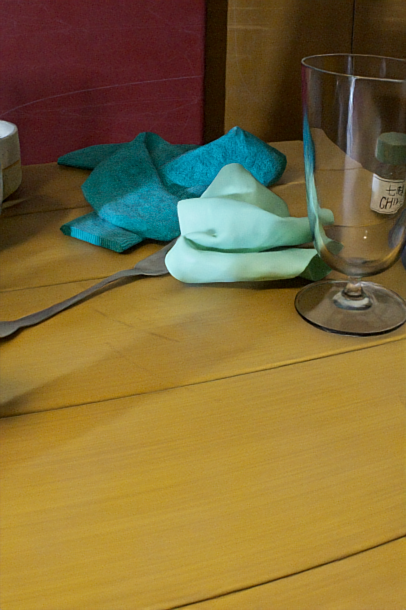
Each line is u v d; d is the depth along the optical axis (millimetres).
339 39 1346
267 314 458
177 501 301
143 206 574
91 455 327
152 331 435
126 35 1140
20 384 377
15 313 448
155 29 1155
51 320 442
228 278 474
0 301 461
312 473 320
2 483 304
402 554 272
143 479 314
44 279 493
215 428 350
